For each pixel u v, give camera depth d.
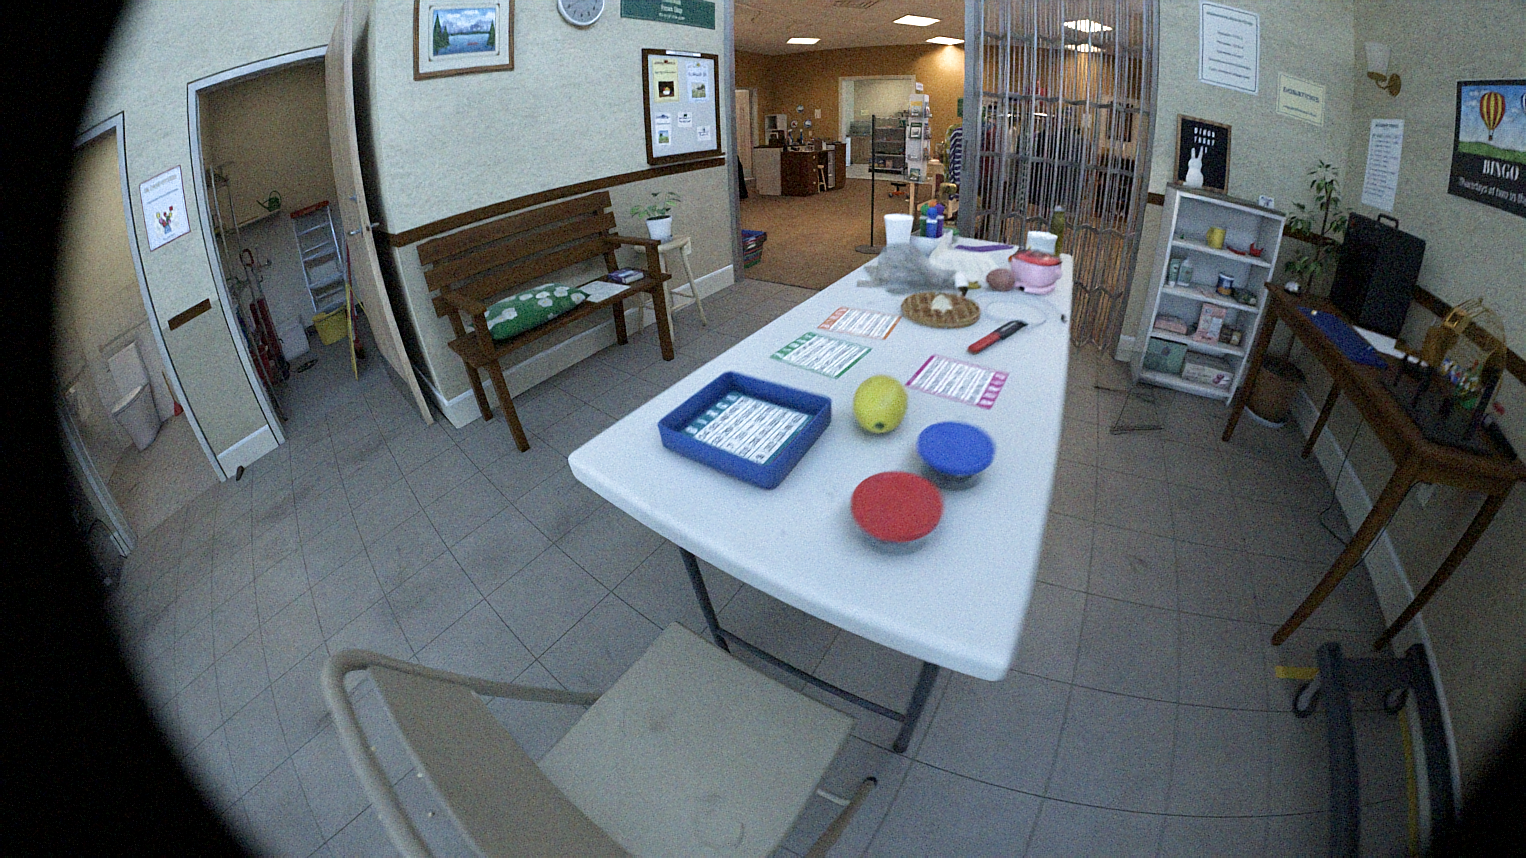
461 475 1.437
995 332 0.898
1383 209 1.038
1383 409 0.576
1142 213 2.045
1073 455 1.646
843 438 0.621
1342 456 1.191
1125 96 1.870
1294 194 1.543
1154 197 1.951
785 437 0.601
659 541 1.292
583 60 1.901
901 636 0.361
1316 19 1.110
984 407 0.682
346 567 0.889
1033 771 0.654
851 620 0.383
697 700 0.503
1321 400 1.475
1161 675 0.795
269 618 0.551
